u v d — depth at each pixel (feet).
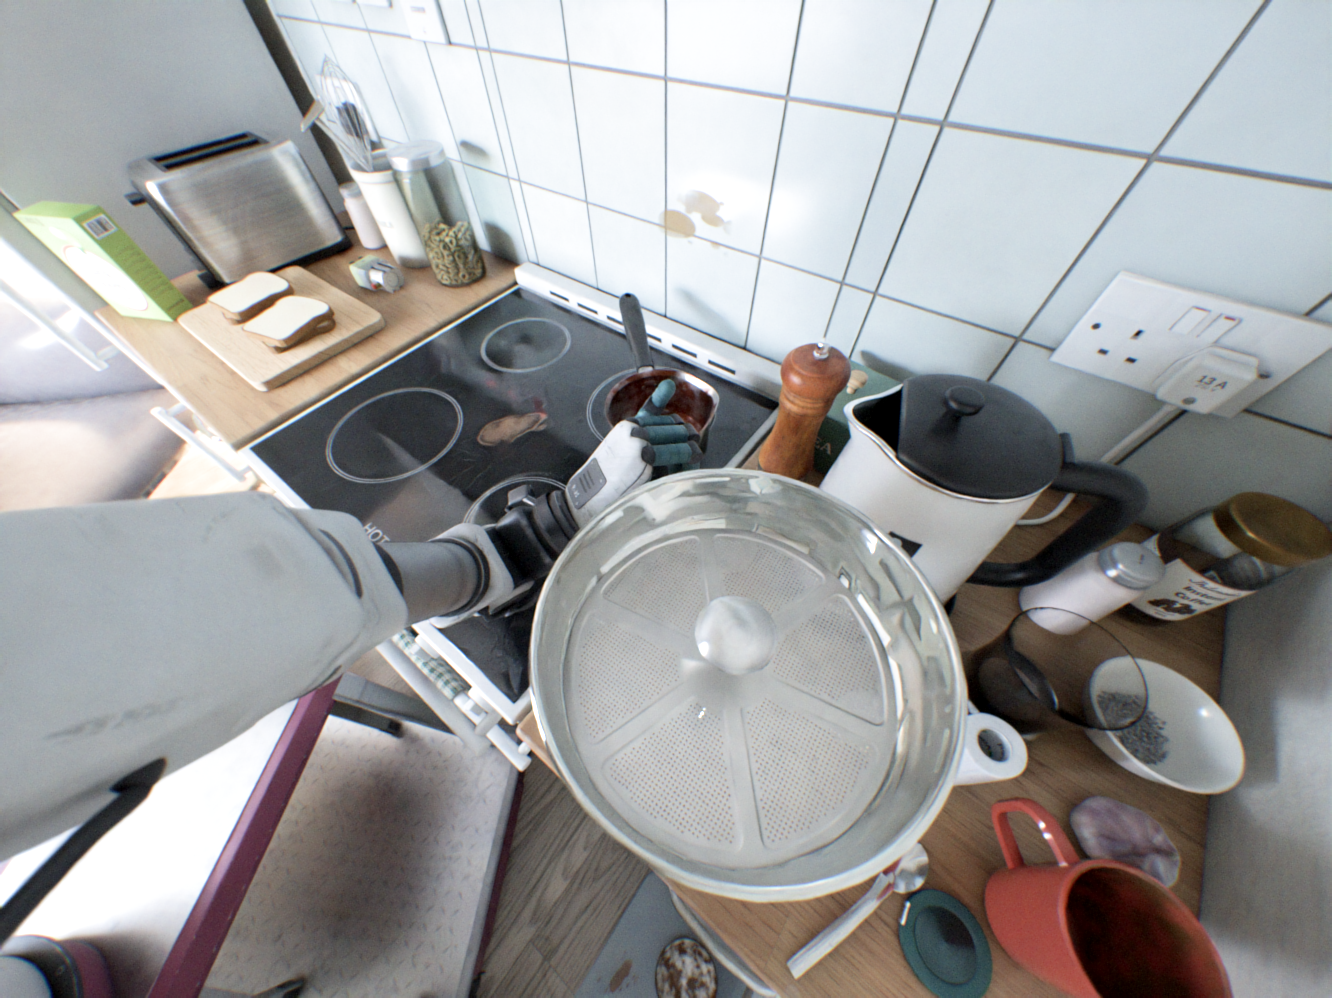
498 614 1.302
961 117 1.251
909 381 1.098
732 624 0.737
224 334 2.492
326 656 0.522
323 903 3.059
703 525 1.044
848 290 1.750
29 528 0.372
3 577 0.343
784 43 1.378
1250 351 1.189
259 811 1.393
